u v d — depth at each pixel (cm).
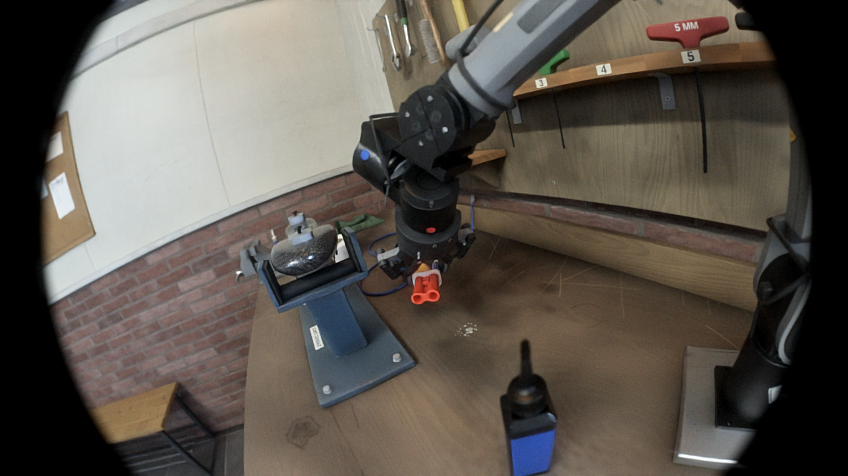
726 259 24.8
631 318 32.4
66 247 65.5
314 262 32.8
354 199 134.0
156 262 89.9
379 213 133.6
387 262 36.1
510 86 18.7
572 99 39.4
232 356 113.3
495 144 60.6
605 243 45.0
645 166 32.5
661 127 28.1
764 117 14.6
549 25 13.5
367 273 39.5
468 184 75.8
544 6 13.0
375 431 27.2
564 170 46.9
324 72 127.8
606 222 45.7
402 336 44.5
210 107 103.3
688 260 30.5
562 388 26.7
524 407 14.7
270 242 117.8
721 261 25.3
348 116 138.8
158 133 91.3
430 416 28.2
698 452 11.2
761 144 16.0
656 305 32.4
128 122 80.4
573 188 46.5
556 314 39.4
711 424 12.6
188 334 100.6
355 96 138.3
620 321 32.9
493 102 18.8
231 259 109.5
